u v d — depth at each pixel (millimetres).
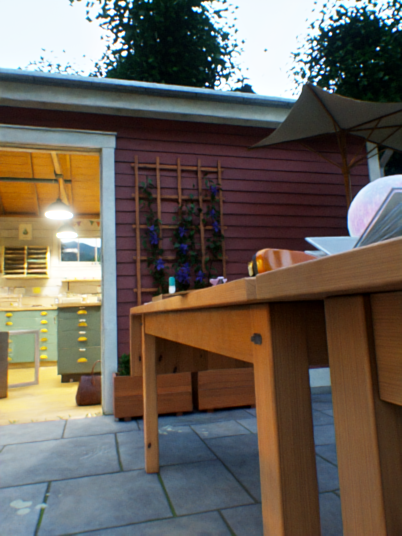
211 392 2746
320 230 3429
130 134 3125
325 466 1727
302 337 520
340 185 3541
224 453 1935
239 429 2323
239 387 2799
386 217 349
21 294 5946
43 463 1898
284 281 361
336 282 283
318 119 2748
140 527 1290
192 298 698
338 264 281
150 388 1771
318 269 306
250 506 1398
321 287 302
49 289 6510
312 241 528
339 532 1216
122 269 2971
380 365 321
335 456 1839
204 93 3057
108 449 2063
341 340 358
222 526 1277
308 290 321
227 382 2783
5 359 3588
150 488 1576
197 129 3269
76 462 1893
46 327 5790
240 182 3305
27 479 1715
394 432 322
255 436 2181
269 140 2803
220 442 2101
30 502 1496
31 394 3680
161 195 3094
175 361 1934
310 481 496
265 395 519
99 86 2880
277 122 3457
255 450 1961
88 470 1788
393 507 313
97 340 4370
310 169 3481
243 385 2808
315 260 310
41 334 5761
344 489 356
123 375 2649
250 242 3253
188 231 3136
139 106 2947
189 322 961
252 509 1376
